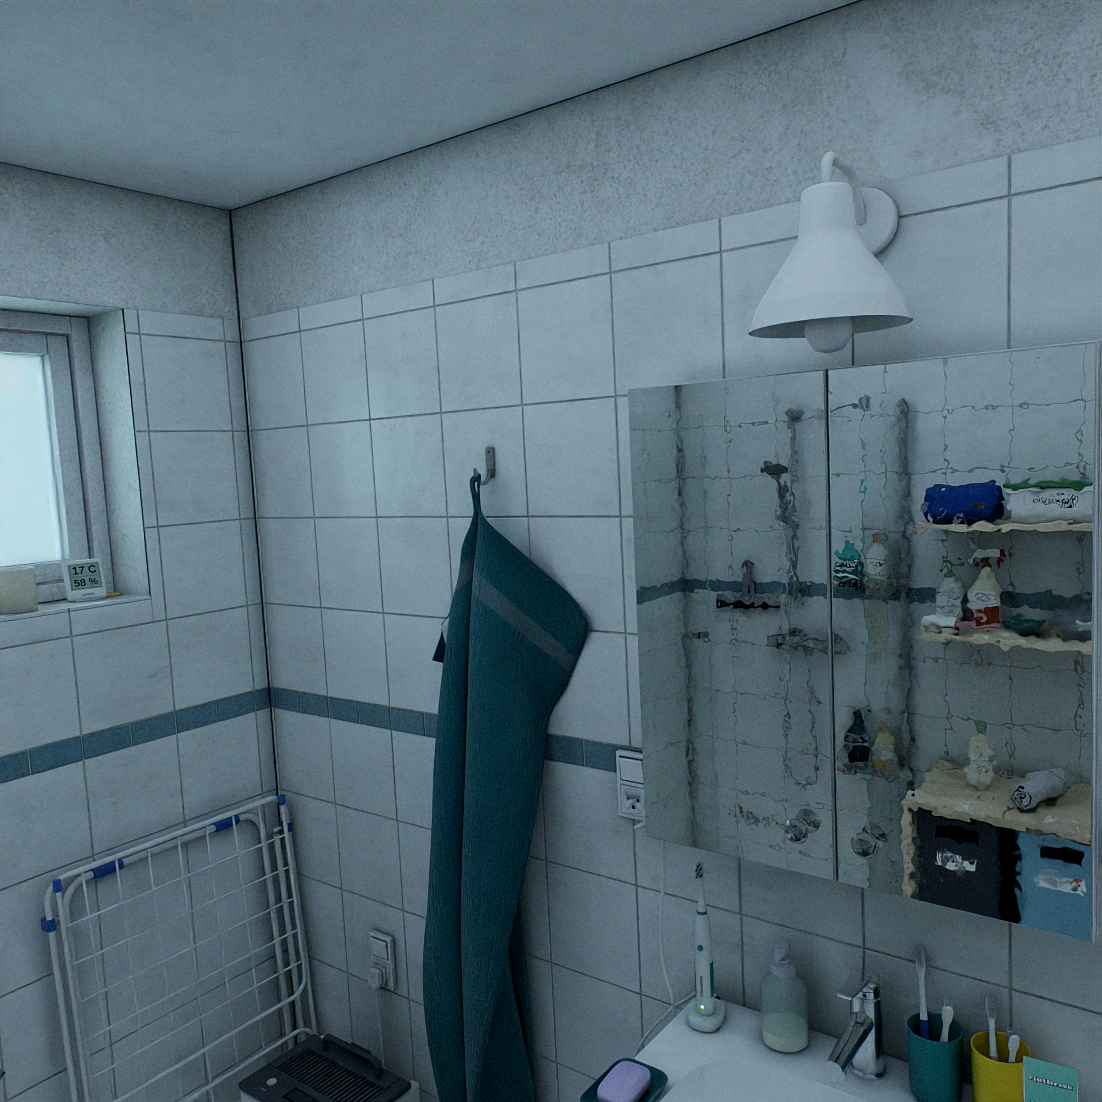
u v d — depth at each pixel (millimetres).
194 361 2064
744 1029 1485
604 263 1554
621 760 1619
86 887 1902
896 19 1251
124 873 1964
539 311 1645
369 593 1989
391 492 1916
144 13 1216
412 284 1817
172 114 1553
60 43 1289
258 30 1274
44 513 1992
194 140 1676
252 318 2120
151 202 1983
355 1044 2044
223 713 2140
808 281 1131
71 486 2013
